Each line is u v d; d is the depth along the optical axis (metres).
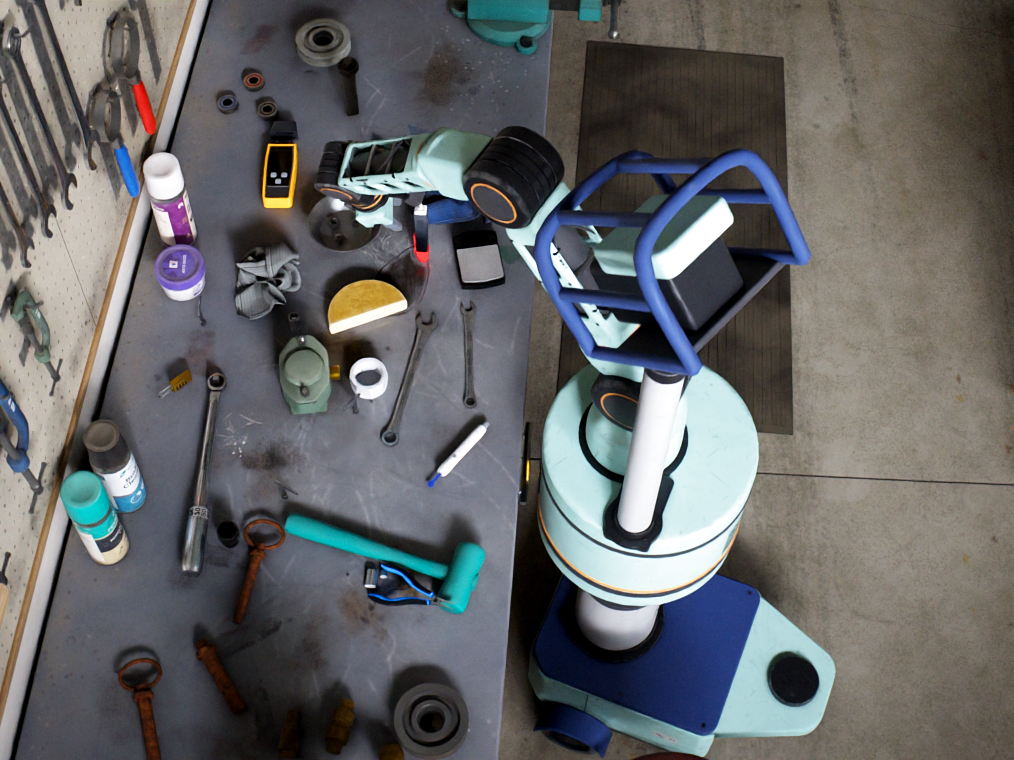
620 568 2.242
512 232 1.961
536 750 2.878
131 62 2.329
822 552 3.165
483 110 2.795
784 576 3.128
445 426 2.360
